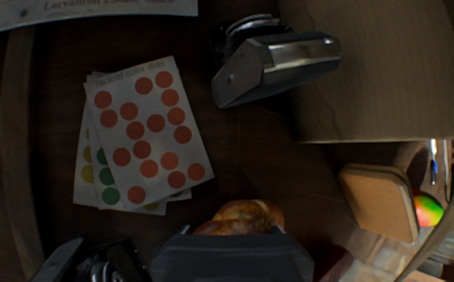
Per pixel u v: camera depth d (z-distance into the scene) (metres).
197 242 0.146
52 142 0.187
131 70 0.209
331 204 0.287
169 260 0.136
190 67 0.234
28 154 0.164
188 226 0.216
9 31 0.167
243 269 0.114
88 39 0.200
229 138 0.244
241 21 0.170
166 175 0.217
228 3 0.250
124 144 0.206
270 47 0.125
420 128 0.116
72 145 0.194
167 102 0.220
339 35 0.180
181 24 0.232
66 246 0.172
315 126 0.228
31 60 0.166
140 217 0.212
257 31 0.167
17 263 0.161
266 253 0.133
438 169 0.411
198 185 0.232
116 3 0.189
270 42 0.128
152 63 0.216
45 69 0.185
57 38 0.189
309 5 0.213
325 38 0.138
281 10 0.267
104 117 0.200
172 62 0.223
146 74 0.214
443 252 1.261
